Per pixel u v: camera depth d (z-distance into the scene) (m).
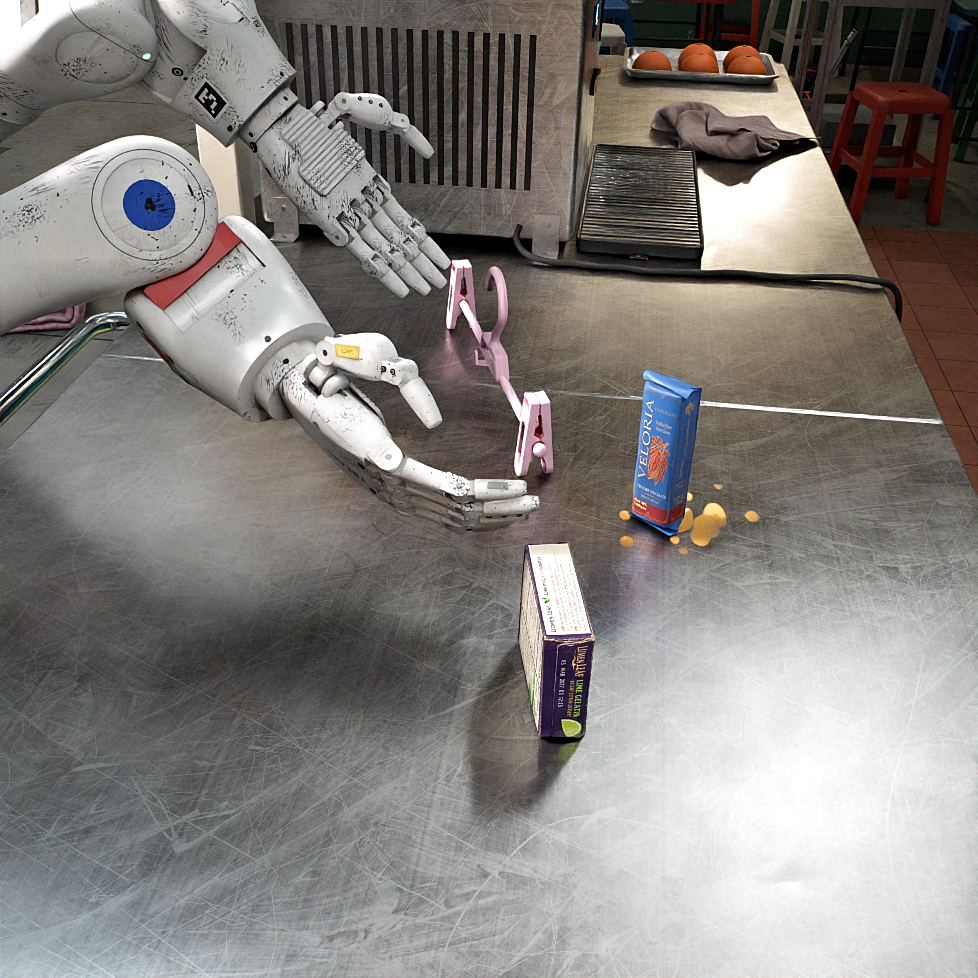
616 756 0.594
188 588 0.708
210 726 0.606
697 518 0.789
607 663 0.657
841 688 0.643
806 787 0.578
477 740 0.601
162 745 0.593
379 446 0.628
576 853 0.539
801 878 0.530
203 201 0.660
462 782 0.576
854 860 0.539
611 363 0.999
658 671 0.652
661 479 0.749
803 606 0.707
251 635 0.671
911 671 0.657
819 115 4.321
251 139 0.833
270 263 0.688
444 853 0.537
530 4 1.094
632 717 0.619
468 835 0.547
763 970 0.488
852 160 4.129
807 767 0.590
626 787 0.575
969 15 3.973
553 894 0.519
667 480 0.747
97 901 0.510
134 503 0.790
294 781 0.574
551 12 1.096
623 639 0.676
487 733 0.606
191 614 0.686
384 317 1.074
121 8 0.738
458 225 1.229
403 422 0.898
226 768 0.580
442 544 0.756
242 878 0.522
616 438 0.884
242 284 0.681
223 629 0.675
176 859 0.531
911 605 0.710
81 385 0.940
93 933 0.496
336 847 0.539
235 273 0.686
